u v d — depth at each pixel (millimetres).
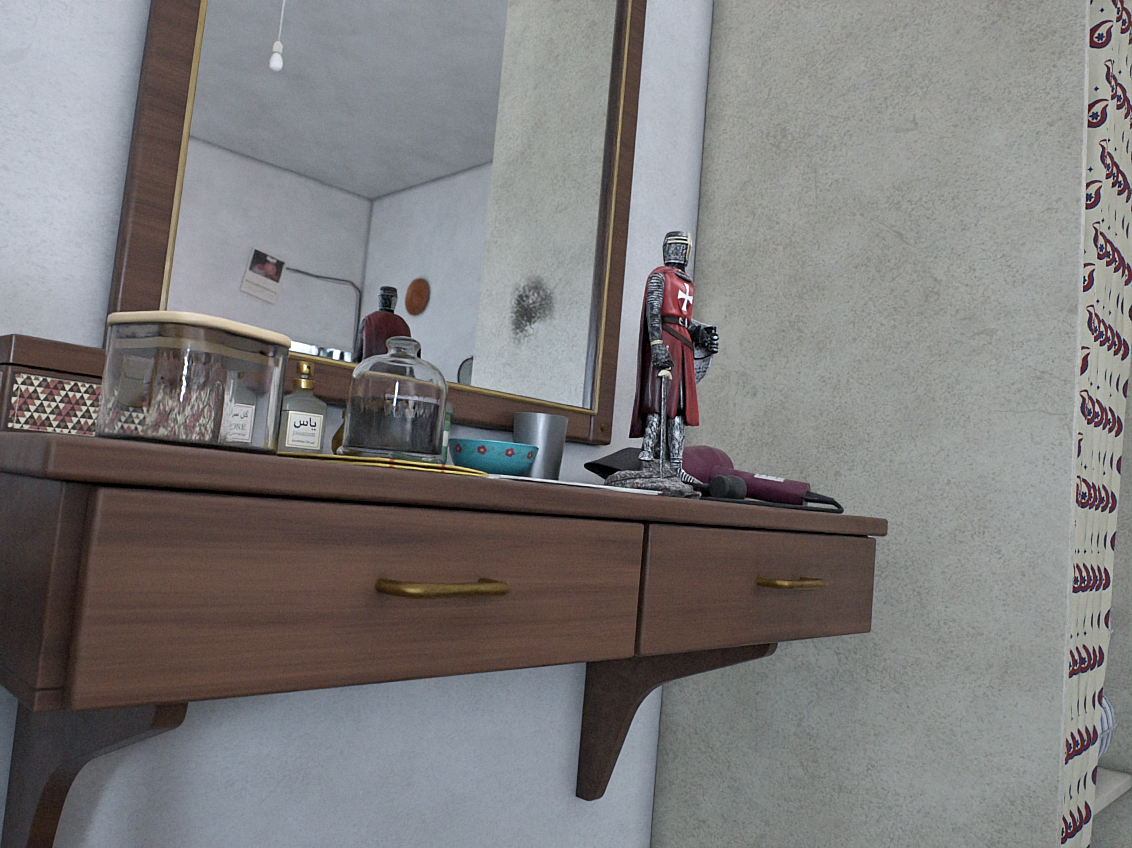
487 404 1156
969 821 1103
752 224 1446
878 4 1332
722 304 1468
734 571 908
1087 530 1166
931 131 1250
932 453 1194
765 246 1423
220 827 927
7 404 624
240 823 943
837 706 1243
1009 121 1175
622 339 1389
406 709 1097
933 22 1267
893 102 1296
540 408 1224
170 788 890
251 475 535
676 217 1488
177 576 505
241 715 944
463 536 654
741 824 1325
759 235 1433
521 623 696
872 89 1323
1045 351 1109
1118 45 1178
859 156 1325
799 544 1001
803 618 1008
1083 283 1129
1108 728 1659
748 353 1421
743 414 1413
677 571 839
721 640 891
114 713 629
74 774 721
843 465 1282
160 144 857
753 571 933
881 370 1259
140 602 490
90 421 666
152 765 877
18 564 517
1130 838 1722
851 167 1332
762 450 1380
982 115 1201
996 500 1129
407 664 618
